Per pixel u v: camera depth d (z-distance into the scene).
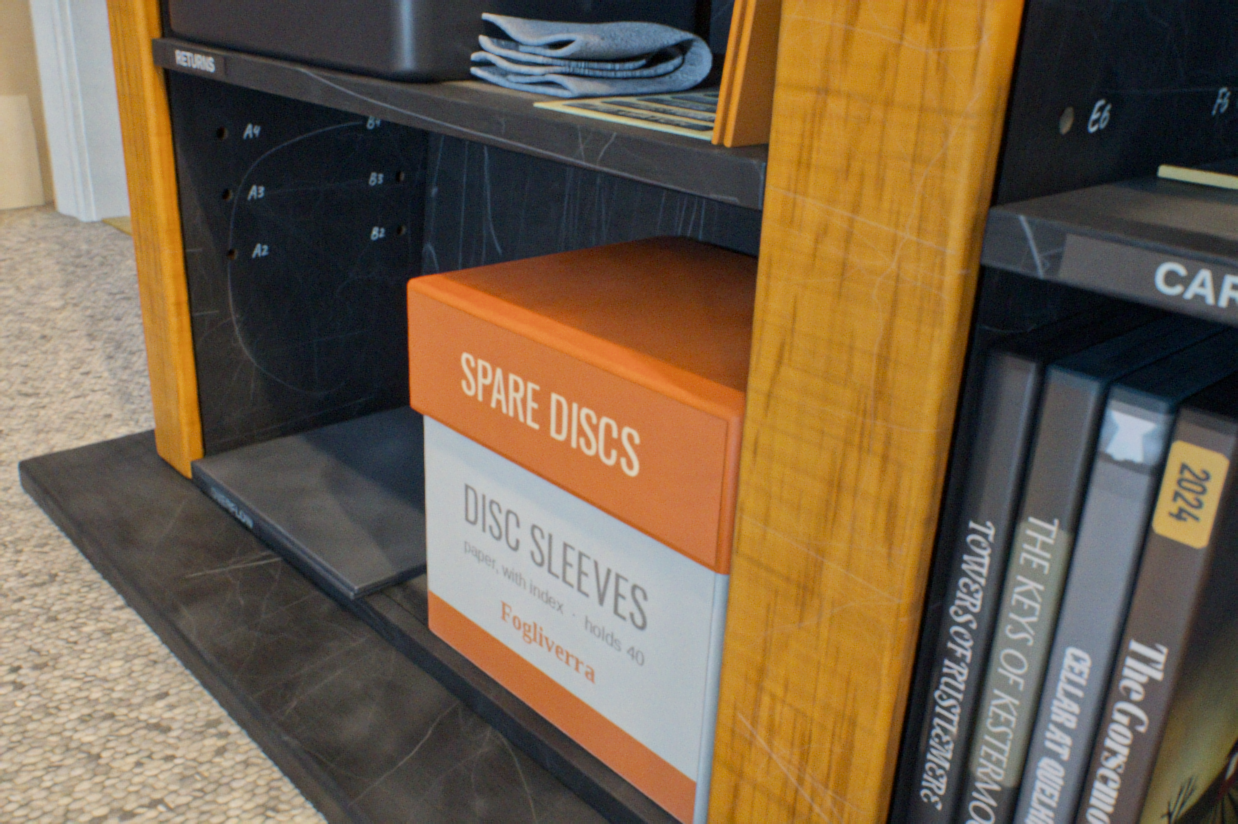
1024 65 0.239
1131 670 0.254
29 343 0.890
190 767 0.444
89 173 1.254
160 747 0.455
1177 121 0.300
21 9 1.274
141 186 0.586
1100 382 0.246
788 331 0.286
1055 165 0.262
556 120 0.340
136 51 0.551
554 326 0.381
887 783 0.304
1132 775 0.260
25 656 0.507
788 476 0.297
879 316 0.264
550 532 0.400
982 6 0.229
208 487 0.616
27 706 0.475
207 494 0.619
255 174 0.605
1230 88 0.318
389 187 0.663
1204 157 0.320
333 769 0.419
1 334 0.906
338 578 0.509
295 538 0.537
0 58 1.275
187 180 0.581
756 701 0.326
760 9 0.286
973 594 0.281
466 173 0.645
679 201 0.528
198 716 0.474
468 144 0.640
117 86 0.580
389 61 0.405
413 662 0.484
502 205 0.625
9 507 0.637
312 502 0.572
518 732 0.432
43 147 1.335
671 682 0.368
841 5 0.253
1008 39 0.232
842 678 0.299
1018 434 0.262
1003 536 0.272
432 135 0.664
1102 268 0.226
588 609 0.393
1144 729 0.255
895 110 0.249
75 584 0.565
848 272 0.268
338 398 0.684
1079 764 0.271
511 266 0.450
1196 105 0.306
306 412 0.671
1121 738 0.260
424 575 0.526
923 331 0.256
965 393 0.266
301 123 0.613
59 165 1.279
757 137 0.307
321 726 0.442
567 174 0.583
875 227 0.260
